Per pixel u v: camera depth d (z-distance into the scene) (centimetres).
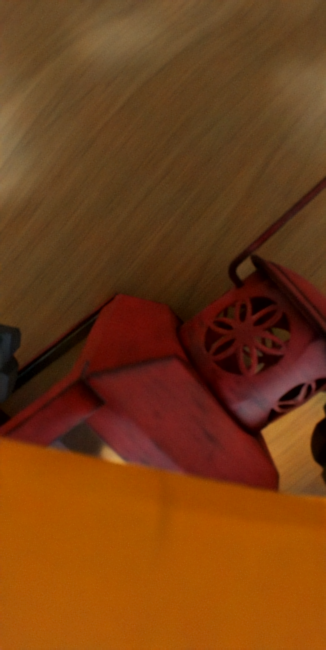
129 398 6.2
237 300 7.7
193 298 10.9
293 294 6.7
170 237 10.3
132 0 8.1
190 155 9.6
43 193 10.0
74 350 11.5
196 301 10.9
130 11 8.2
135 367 6.3
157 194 9.9
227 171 9.7
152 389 6.4
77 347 11.5
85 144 9.6
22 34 8.5
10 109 9.3
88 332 11.2
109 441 6.3
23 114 9.4
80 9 8.2
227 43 8.5
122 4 8.2
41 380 11.9
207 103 9.2
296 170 9.6
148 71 8.9
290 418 12.1
